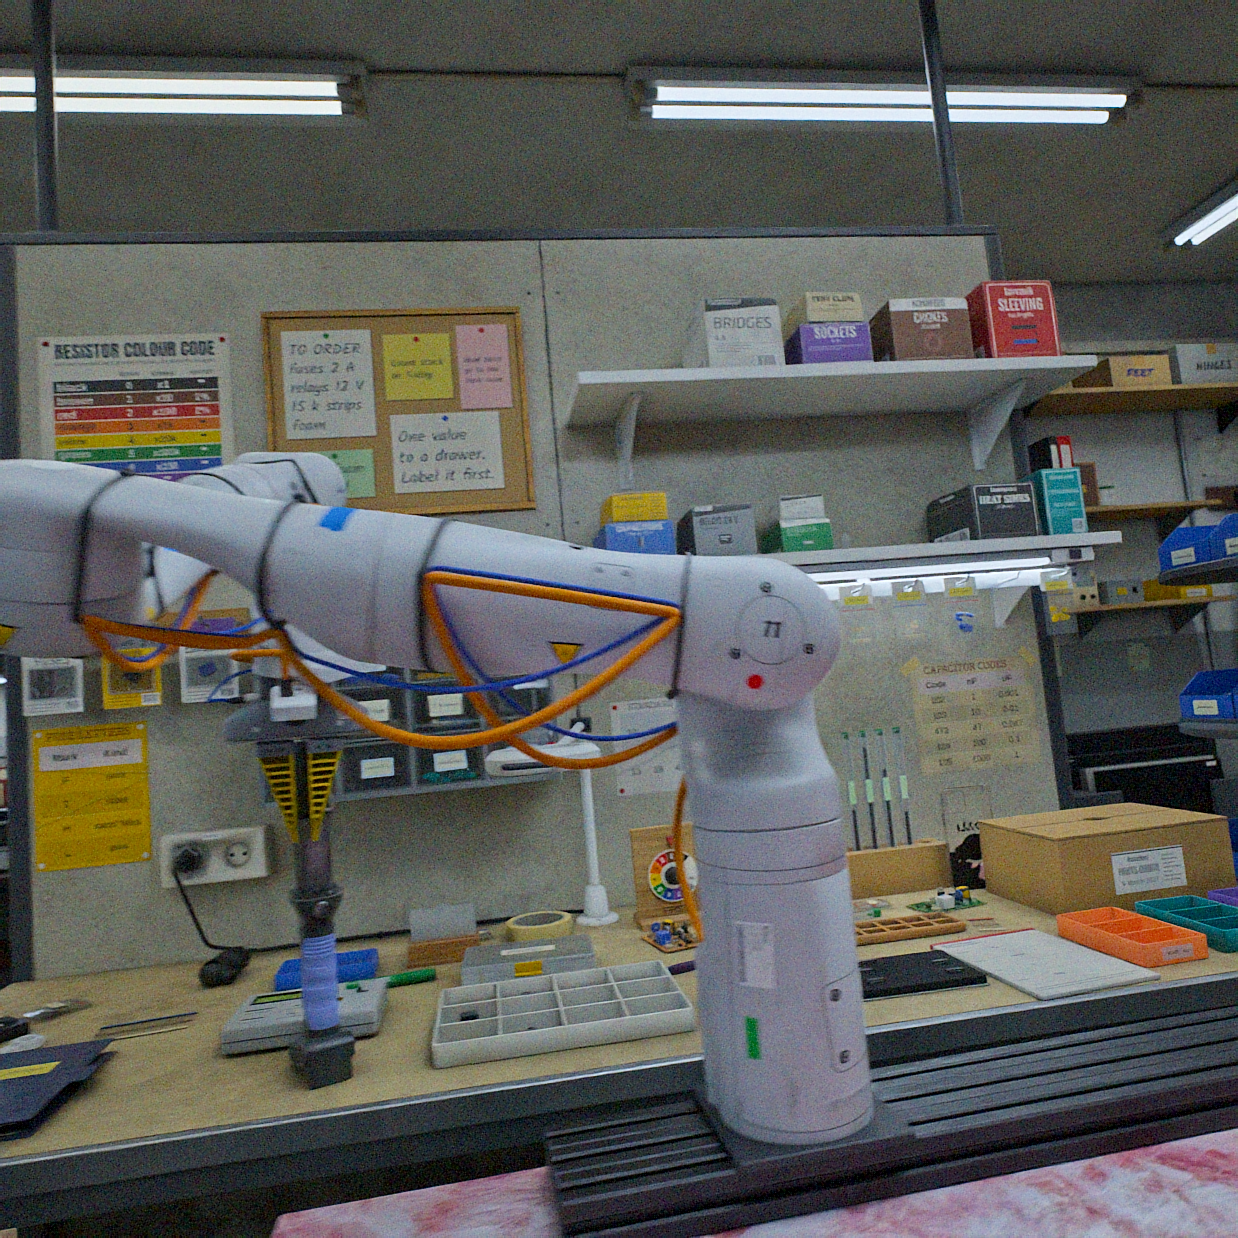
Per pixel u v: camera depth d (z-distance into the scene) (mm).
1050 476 1506
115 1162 781
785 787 513
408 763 1474
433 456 1530
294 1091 866
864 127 2583
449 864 1472
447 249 1581
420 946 1253
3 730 3176
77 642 510
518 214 3025
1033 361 1477
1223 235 3645
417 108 2449
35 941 1372
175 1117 831
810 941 504
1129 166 3062
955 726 1623
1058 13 2303
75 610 492
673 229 1643
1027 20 2318
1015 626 1662
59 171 2583
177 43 2143
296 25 2120
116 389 1473
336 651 521
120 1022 1124
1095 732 3405
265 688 843
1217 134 2916
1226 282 4108
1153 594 3790
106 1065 979
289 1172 830
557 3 2123
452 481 1530
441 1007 1006
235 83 2188
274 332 1513
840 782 1582
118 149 2510
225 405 1495
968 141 2832
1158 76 2593
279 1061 947
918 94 2459
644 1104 882
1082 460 3906
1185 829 1244
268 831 1415
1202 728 1433
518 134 2600
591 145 2682
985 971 1020
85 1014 1169
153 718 1430
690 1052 876
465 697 1498
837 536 1630
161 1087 905
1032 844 1263
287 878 1434
